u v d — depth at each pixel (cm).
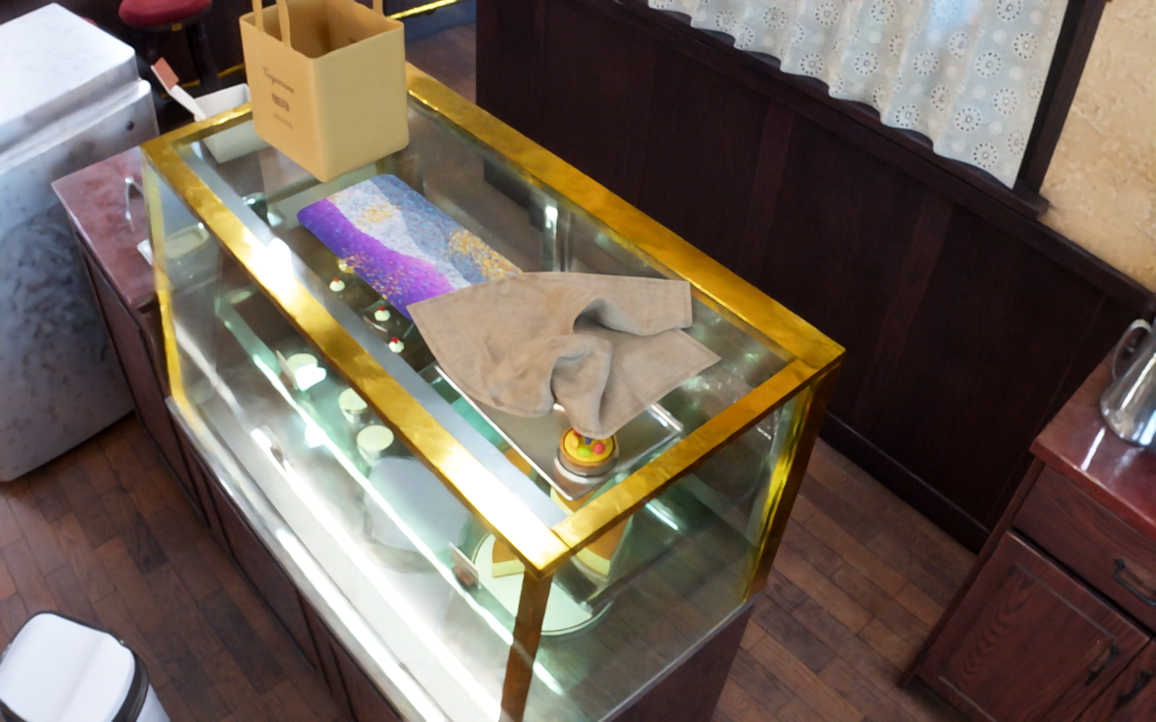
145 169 142.0
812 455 257.4
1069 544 151.4
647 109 256.4
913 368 226.6
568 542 93.2
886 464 246.7
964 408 219.5
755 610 220.6
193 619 205.7
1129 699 152.6
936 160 190.0
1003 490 219.9
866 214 217.2
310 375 174.0
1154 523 135.9
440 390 179.9
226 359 179.3
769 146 230.0
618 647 124.1
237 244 123.4
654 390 109.0
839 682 207.3
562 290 116.2
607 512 96.2
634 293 120.9
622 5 243.6
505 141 145.8
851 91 196.2
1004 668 175.4
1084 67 161.4
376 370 108.3
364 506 158.9
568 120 284.6
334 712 193.3
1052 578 157.1
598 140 278.4
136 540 219.6
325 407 174.5
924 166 197.5
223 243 124.1
